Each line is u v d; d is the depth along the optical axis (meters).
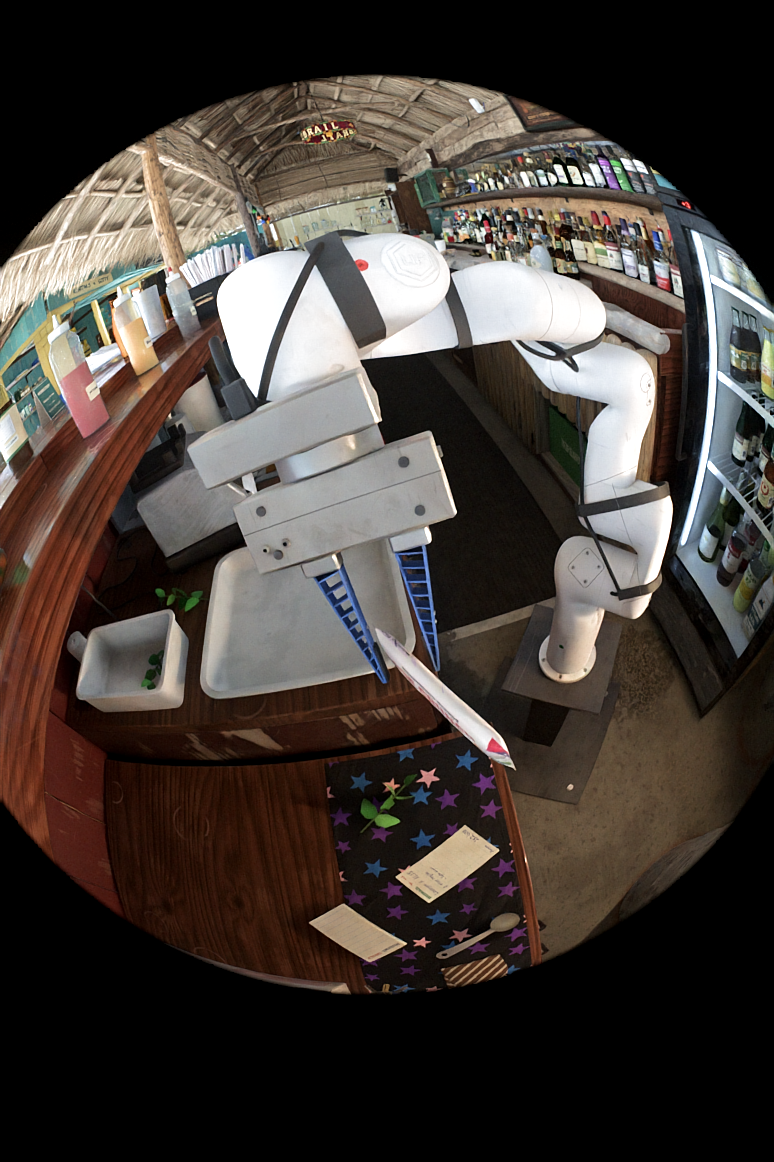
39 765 0.158
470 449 2.177
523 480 1.906
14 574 0.268
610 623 0.775
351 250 0.210
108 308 4.493
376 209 6.528
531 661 0.776
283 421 0.177
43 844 0.091
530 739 1.032
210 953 0.229
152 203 0.949
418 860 0.405
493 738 0.210
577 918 0.481
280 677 0.532
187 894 0.358
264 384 0.211
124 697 0.478
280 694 0.517
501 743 0.205
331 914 0.337
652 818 0.674
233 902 0.358
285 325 0.201
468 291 0.328
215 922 0.311
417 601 0.288
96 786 0.516
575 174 0.943
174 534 0.687
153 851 0.428
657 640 1.135
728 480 0.710
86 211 1.036
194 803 0.517
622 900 0.450
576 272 1.292
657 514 0.451
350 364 0.229
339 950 0.278
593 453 0.506
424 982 0.189
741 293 0.335
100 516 0.369
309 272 0.198
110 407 0.598
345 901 0.363
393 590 0.575
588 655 0.689
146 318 0.954
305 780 0.537
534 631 0.824
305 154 3.535
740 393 0.540
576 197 1.258
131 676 0.580
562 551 0.578
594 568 0.534
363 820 0.472
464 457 2.135
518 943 0.228
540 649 0.779
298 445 0.182
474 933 0.274
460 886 0.355
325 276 0.205
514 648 1.312
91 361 0.996
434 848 0.416
